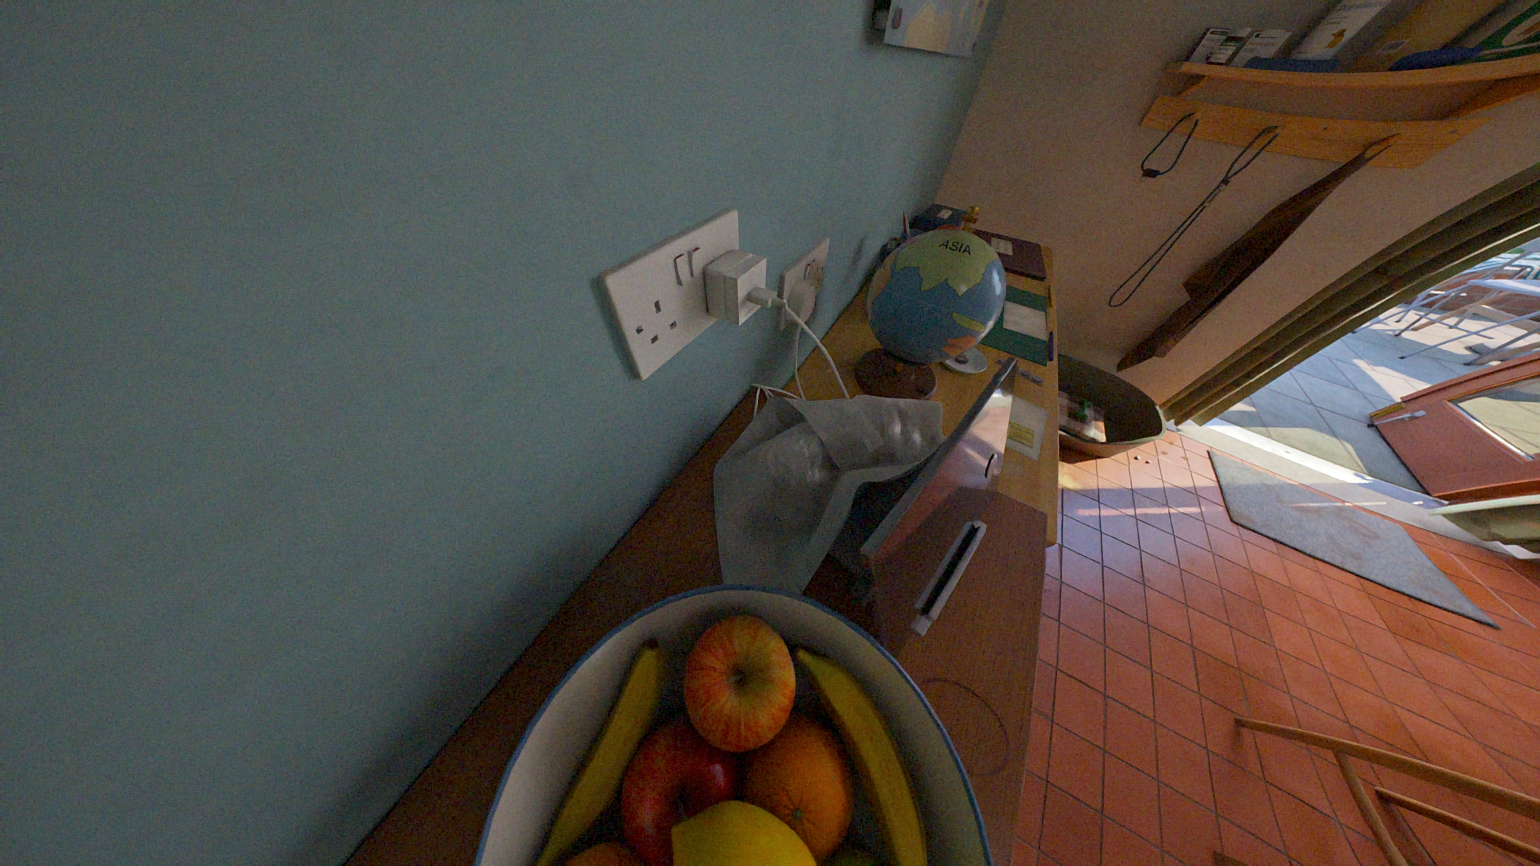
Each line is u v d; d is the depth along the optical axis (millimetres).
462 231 123
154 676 91
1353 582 1046
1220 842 672
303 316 94
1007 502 360
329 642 137
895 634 235
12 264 57
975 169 1290
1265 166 866
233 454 91
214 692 105
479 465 172
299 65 73
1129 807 721
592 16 124
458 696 224
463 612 201
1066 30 912
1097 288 1330
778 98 248
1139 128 968
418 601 170
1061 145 1103
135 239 65
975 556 322
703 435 406
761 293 262
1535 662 901
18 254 57
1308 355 1100
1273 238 924
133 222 64
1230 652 925
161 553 84
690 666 186
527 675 256
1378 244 837
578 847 173
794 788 165
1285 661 900
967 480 254
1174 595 1042
